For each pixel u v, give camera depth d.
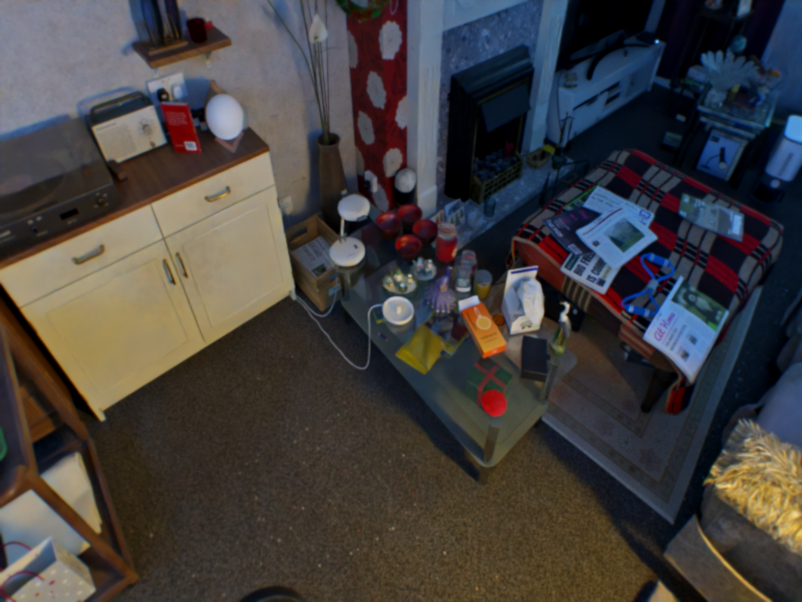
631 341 1.858
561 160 3.231
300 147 2.546
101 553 1.398
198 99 2.061
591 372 2.235
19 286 1.565
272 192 2.085
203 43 1.794
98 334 1.833
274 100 2.313
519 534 1.768
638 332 1.814
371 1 2.156
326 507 1.826
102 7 1.684
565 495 1.864
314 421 2.064
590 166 3.396
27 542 1.597
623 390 2.172
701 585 1.494
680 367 1.711
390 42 2.234
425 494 1.863
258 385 2.179
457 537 1.760
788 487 1.196
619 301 1.875
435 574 1.678
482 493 1.867
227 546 1.730
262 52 2.159
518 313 1.826
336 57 2.438
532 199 3.128
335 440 2.007
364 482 1.892
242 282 2.203
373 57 2.313
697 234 2.135
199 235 1.936
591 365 2.261
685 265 2.000
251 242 2.133
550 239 2.104
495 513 1.817
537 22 2.899
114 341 1.893
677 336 1.733
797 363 1.746
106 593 1.492
